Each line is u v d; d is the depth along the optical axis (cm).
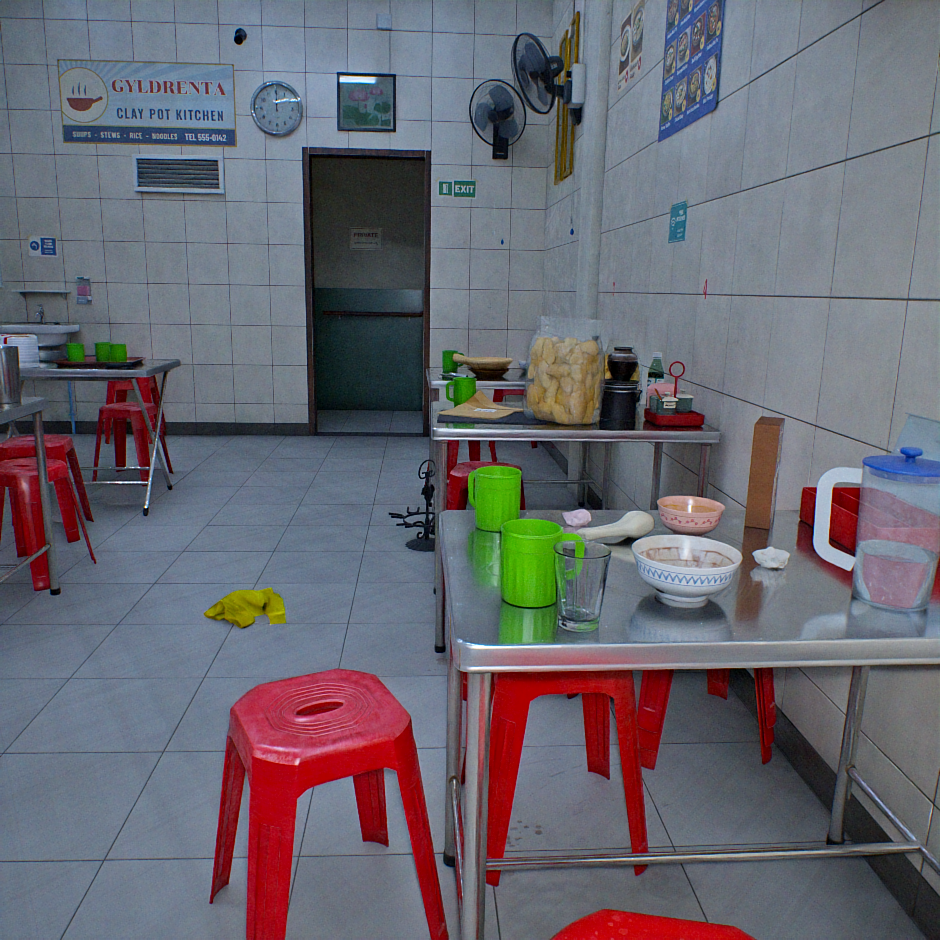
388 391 769.2
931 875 146.4
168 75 569.6
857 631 100.8
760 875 163.2
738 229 238.7
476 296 619.2
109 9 557.5
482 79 584.0
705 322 266.3
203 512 416.3
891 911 153.8
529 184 602.9
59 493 359.6
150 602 297.2
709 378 262.5
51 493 446.9
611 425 253.3
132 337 609.4
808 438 195.3
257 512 418.3
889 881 159.6
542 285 620.6
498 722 158.7
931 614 106.6
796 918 151.8
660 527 144.1
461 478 315.3
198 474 499.0
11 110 568.1
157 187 585.1
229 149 583.7
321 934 146.0
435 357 627.8
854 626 102.3
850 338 176.1
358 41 572.8
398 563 345.5
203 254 599.2
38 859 163.1
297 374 623.9
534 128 594.0
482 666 95.5
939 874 135.8
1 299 596.9
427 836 139.9
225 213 593.6
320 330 752.0
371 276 743.9
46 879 157.6
